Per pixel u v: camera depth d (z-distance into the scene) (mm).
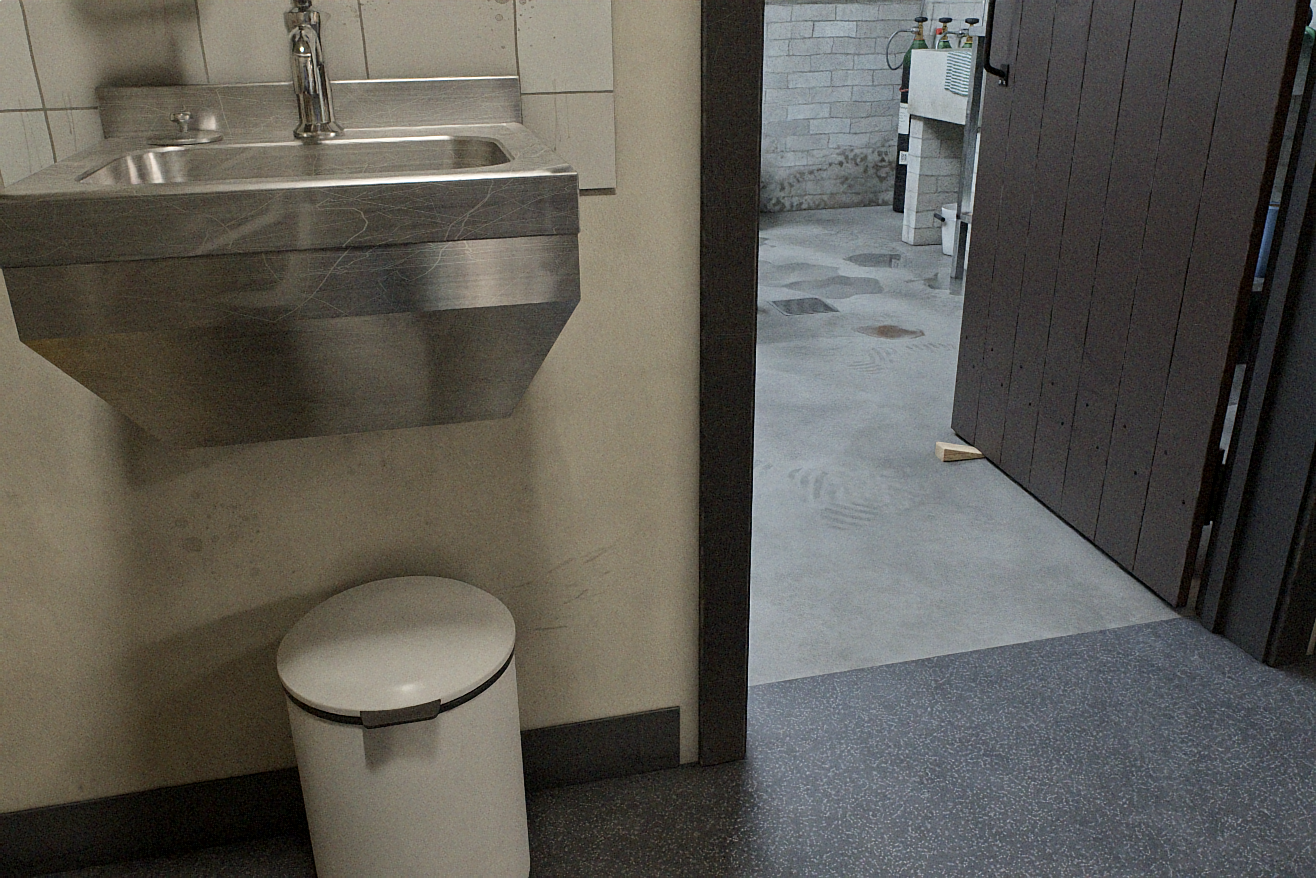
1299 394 1556
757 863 1305
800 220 5143
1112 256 1902
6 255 709
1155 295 1796
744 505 1329
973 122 3820
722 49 1115
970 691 1625
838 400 2817
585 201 1155
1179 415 1763
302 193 739
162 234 728
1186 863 1296
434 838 1096
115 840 1304
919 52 4281
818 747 1507
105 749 1261
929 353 3183
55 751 1246
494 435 1231
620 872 1294
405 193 756
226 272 749
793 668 1687
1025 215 2174
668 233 1191
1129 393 1889
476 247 784
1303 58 2771
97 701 1236
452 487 1242
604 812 1391
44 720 1229
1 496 1123
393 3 1033
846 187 5402
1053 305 2103
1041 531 2111
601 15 1083
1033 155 2125
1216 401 1674
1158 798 1402
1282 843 1324
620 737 1430
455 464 1233
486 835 1138
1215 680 1643
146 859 1322
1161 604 1851
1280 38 1483
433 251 778
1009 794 1413
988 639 1757
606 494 1294
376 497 1224
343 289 772
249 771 1318
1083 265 1992
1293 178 1527
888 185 5452
